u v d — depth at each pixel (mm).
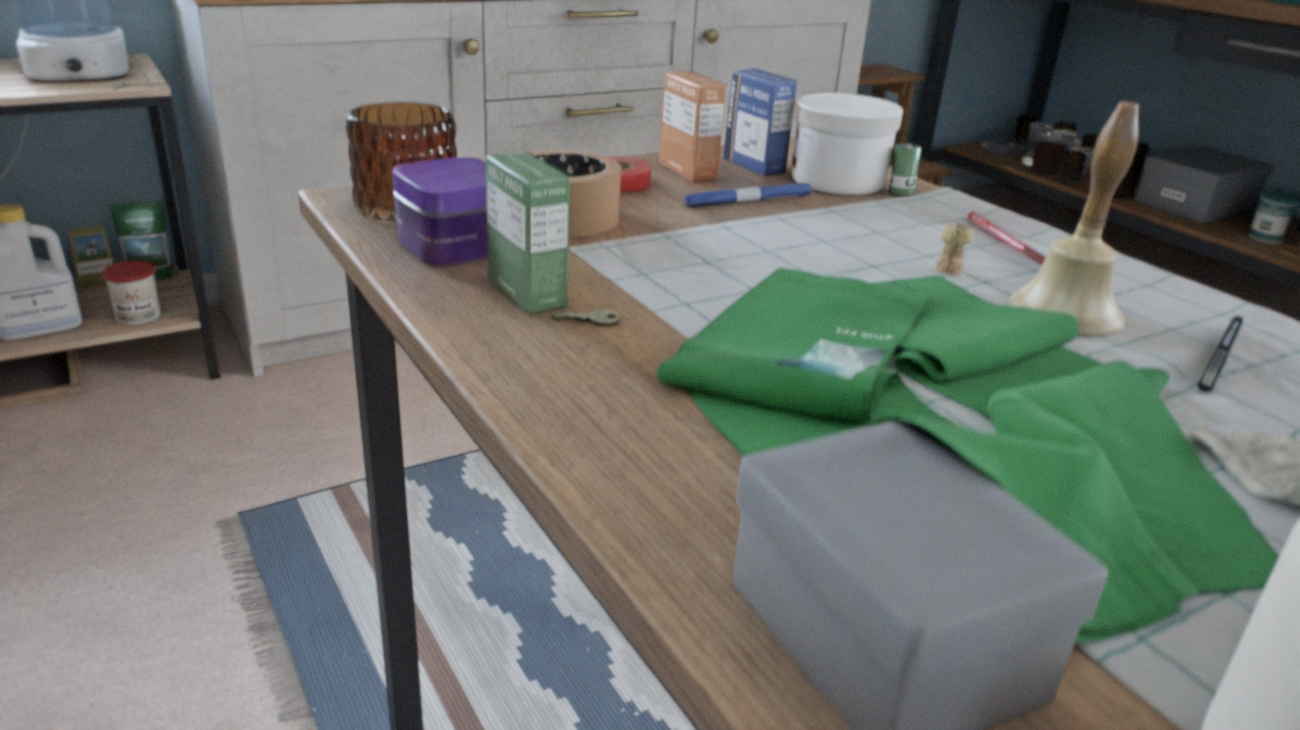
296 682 1334
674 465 522
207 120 1919
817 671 381
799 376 571
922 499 386
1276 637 242
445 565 1565
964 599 332
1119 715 380
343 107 1927
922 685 334
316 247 2023
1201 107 3102
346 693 1319
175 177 1859
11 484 1706
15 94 1688
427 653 1392
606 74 2183
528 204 644
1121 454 536
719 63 2333
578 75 2149
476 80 2034
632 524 474
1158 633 422
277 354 2140
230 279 2117
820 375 569
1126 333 706
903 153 961
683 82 966
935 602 330
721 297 726
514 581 1539
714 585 437
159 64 2119
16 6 1946
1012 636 340
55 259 1905
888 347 644
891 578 340
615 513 481
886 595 332
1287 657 237
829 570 356
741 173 1025
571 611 1485
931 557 353
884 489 391
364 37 1882
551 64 2113
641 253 799
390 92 1961
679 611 420
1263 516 506
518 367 612
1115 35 3304
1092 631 416
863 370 580
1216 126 3073
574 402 577
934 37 3158
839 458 409
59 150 2093
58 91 1723
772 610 406
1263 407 614
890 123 945
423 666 1369
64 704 1284
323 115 1914
